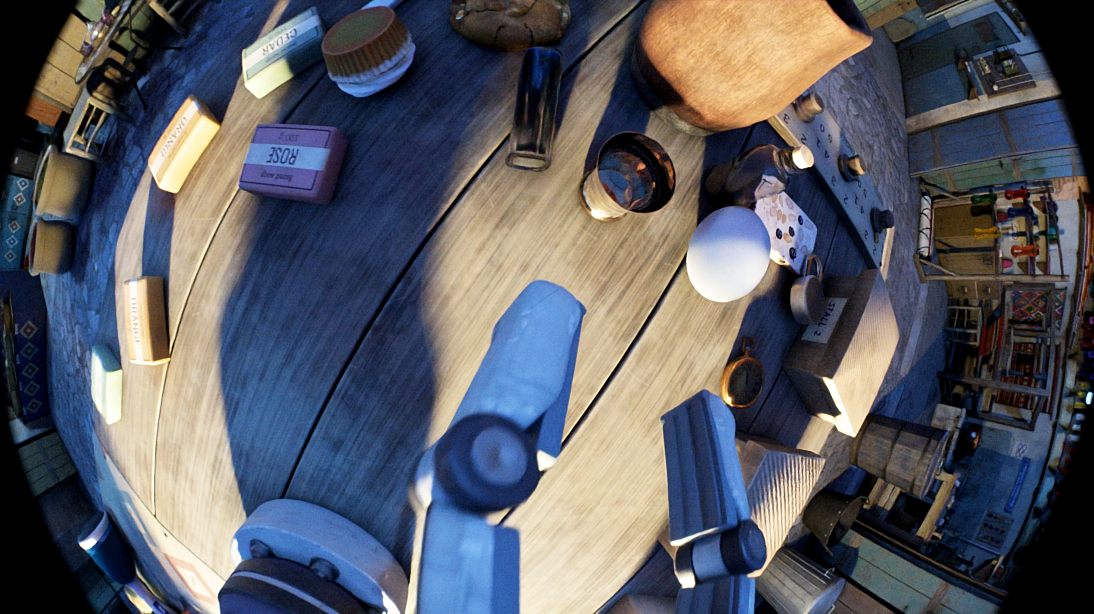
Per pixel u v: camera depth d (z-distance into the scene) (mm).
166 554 145
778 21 110
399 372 222
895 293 1494
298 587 127
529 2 202
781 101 169
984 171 918
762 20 116
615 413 253
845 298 261
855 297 245
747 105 179
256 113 190
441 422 228
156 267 170
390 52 172
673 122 246
